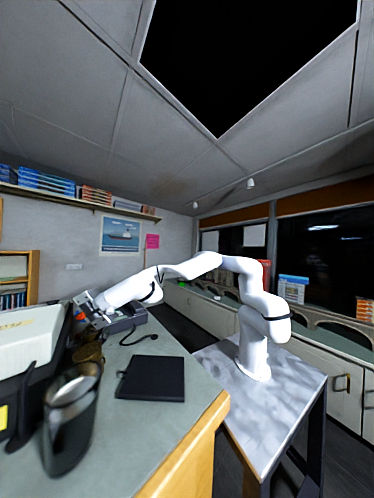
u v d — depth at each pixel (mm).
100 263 1721
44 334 256
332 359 722
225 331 1270
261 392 398
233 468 569
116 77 564
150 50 485
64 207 1480
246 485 270
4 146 968
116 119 746
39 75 564
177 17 415
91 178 1374
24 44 479
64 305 405
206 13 407
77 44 476
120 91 614
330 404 719
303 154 969
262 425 322
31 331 260
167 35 451
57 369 263
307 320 903
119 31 445
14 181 1123
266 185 1424
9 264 1233
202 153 983
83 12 410
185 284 2024
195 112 697
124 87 597
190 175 1273
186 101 647
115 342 422
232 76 551
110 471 176
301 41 456
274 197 1582
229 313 1246
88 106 682
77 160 1100
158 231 2270
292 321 990
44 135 864
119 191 1662
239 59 502
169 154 1004
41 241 1372
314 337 805
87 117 739
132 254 1988
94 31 445
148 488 164
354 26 422
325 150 927
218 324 1339
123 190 1632
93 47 482
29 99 657
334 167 1103
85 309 319
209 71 538
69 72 552
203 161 1072
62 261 1481
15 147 975
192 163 1097
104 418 231
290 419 335
